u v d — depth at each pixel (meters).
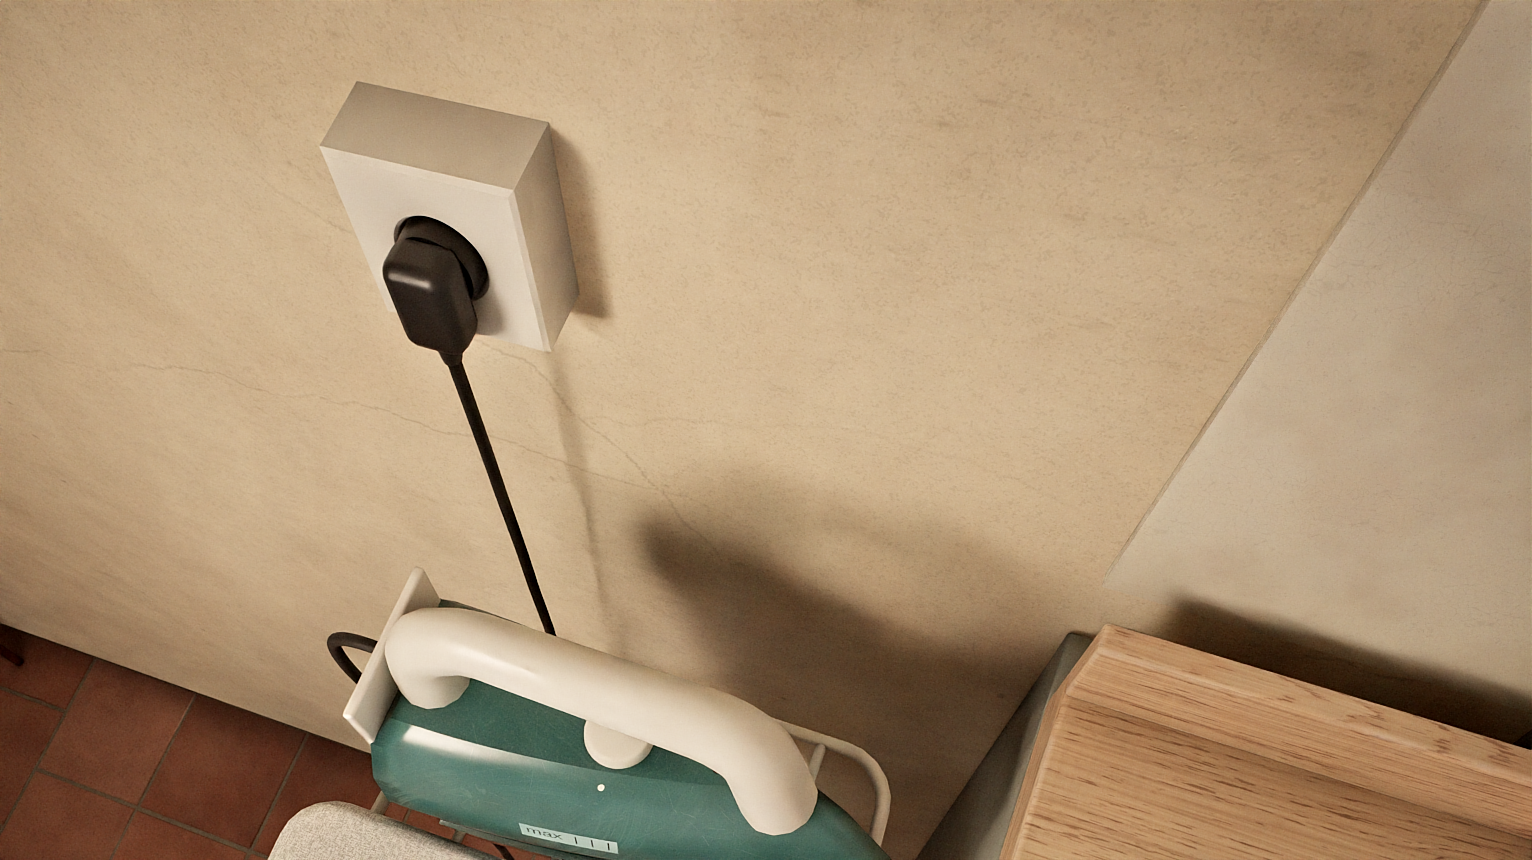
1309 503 0.399
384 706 0.505
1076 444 0.430
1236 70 0.277
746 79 0.334
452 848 0.545
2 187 0.542
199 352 0.628
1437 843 0.466
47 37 0.430
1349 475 0.379
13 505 1.050
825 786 0.934
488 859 0.542
